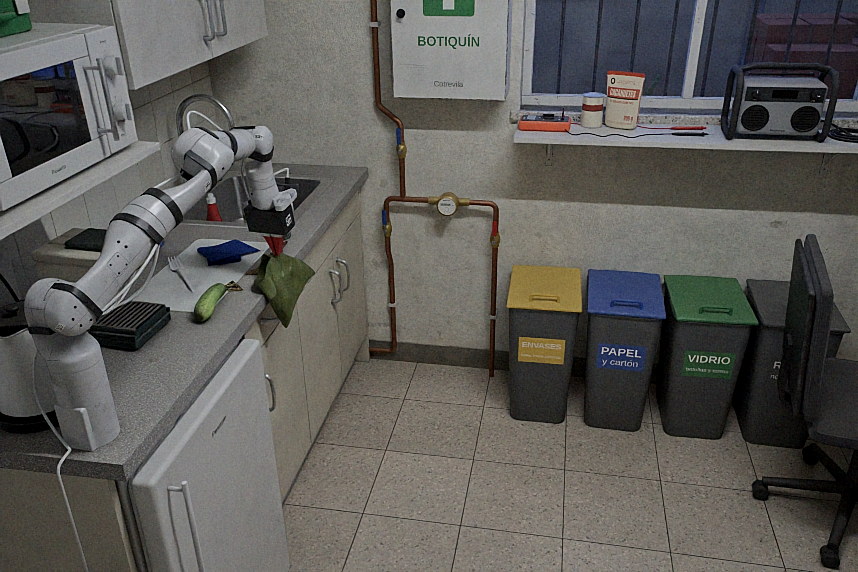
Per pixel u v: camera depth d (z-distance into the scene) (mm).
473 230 3026
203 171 1506
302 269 2138
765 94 2392
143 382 1634
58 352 1353
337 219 2745
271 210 1945
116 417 1466
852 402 2282
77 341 1381
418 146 2908
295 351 2396
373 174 2994
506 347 3247
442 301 3200
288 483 2422
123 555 1509
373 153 2954
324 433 2923
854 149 2387
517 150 2845
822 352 2081
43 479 1449
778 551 2373
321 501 2589
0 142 1336
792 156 2679
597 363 2782
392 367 3335
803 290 2143
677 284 2844
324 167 2973
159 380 1640
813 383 2128
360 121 2904
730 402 2779
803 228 2787
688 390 2765
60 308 1288
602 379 2813
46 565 1565
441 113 2833
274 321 2103
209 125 2949
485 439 2876
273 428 2253
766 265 2875
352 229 2952
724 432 2900
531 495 2602
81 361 1357
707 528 2460
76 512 1475
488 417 3000
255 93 2930
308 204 2592
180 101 2719
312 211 2542
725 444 2837
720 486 2634
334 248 2733
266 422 1998
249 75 2902
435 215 3026
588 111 2623
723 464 2737
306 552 2387
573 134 2568
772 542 2406
